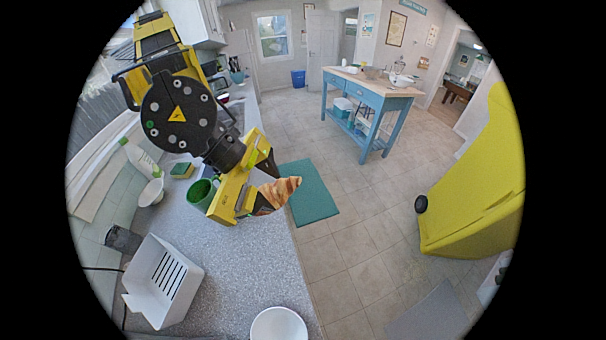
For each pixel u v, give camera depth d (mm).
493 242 487
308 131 2208
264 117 2664
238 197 172
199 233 333
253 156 190
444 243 712
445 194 842
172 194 427
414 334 566
